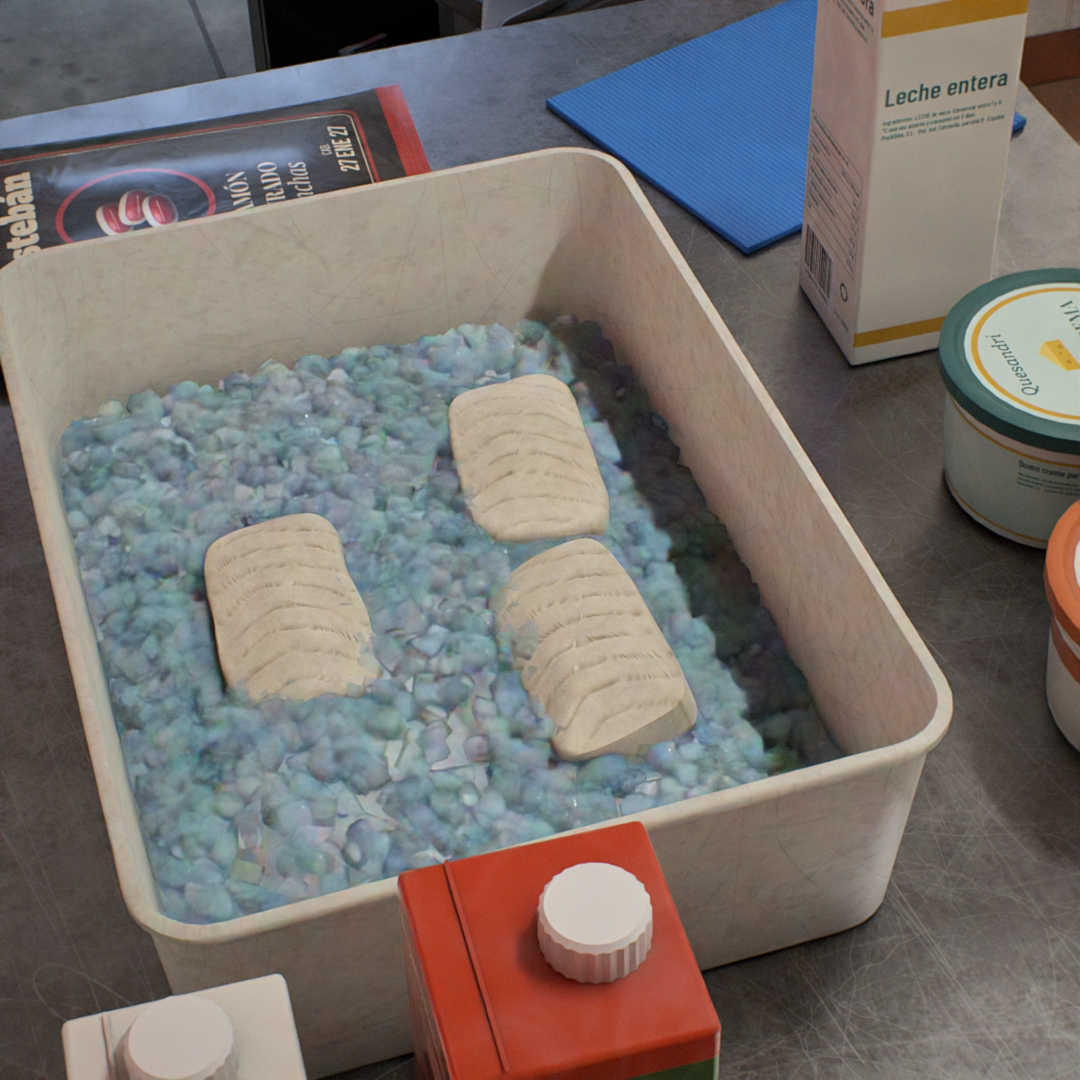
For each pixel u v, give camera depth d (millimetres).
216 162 1193
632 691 857
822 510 853
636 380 1044
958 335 985
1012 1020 811
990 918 844
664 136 1231
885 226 1034
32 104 2868
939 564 985
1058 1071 795
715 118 1243
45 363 1009
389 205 1021
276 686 865
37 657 957
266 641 877
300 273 1028
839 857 800
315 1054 785
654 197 1196
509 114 1259
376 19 2485
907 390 1073
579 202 1046
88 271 994
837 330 1093
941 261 1058
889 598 814
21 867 874
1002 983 823
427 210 1028
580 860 610
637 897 582
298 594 897
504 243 1052
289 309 1037
